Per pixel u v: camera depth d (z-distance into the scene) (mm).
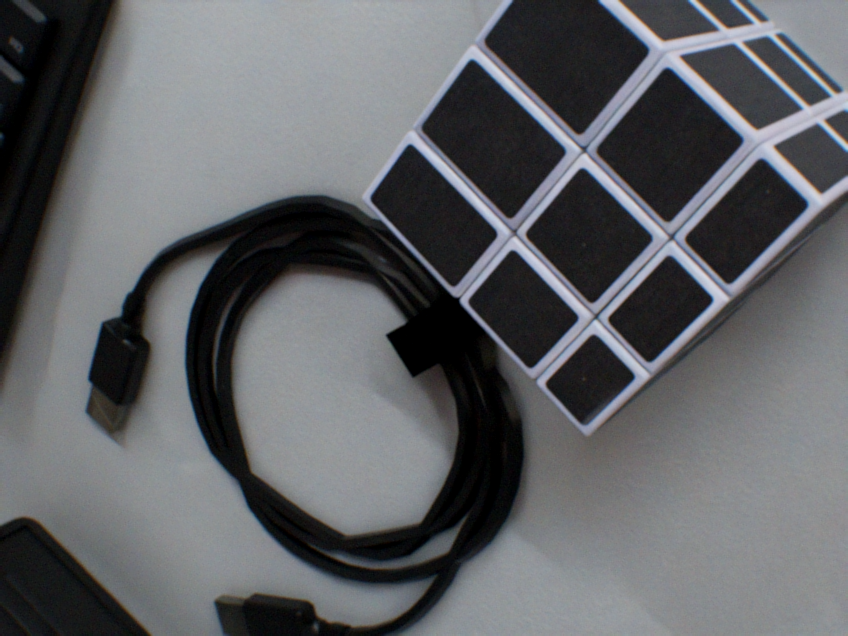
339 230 277
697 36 178
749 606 248
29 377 369
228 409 316
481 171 188
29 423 377
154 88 303
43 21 296
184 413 332
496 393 265
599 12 169
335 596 319
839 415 225
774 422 233
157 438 341
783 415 232
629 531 260
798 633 243
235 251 297
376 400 290
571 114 176
